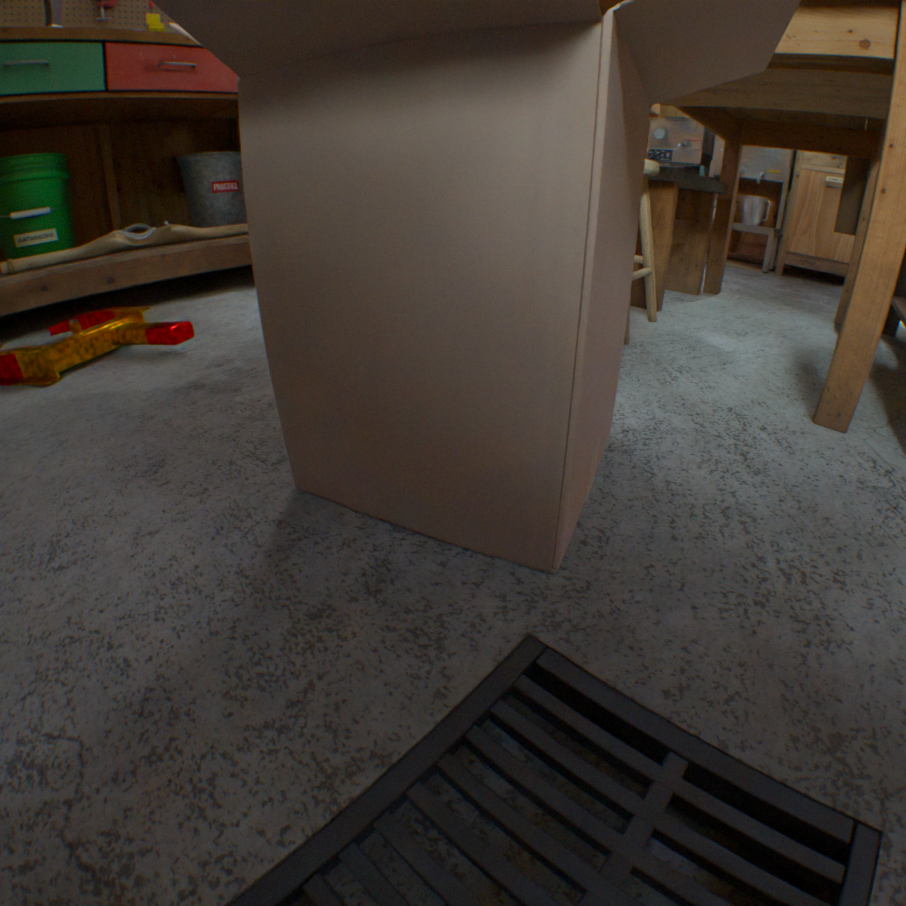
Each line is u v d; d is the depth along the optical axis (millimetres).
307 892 168
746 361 1013
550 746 265
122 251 1231
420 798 228
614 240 364
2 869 121
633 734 282
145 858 160
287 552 412
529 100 256
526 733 274
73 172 1323
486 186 289
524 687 307
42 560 341
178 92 1096
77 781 184
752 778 237
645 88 396
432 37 256
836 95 684
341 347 389
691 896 176
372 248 338
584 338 314
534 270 302
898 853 174
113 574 348
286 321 402
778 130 1415
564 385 329
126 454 532
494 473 385
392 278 343
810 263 2463
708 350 1069
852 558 427
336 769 237
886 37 472
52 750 195
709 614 370
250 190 357
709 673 315
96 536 387
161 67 1014
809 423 728
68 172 1105
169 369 817
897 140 508
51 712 218
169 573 364
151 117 1329
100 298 1460
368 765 243
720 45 314
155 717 241
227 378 788
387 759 248
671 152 2944
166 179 1638
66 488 448
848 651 322
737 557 436
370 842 256
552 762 260
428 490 422
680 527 480
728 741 263
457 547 441
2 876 118
